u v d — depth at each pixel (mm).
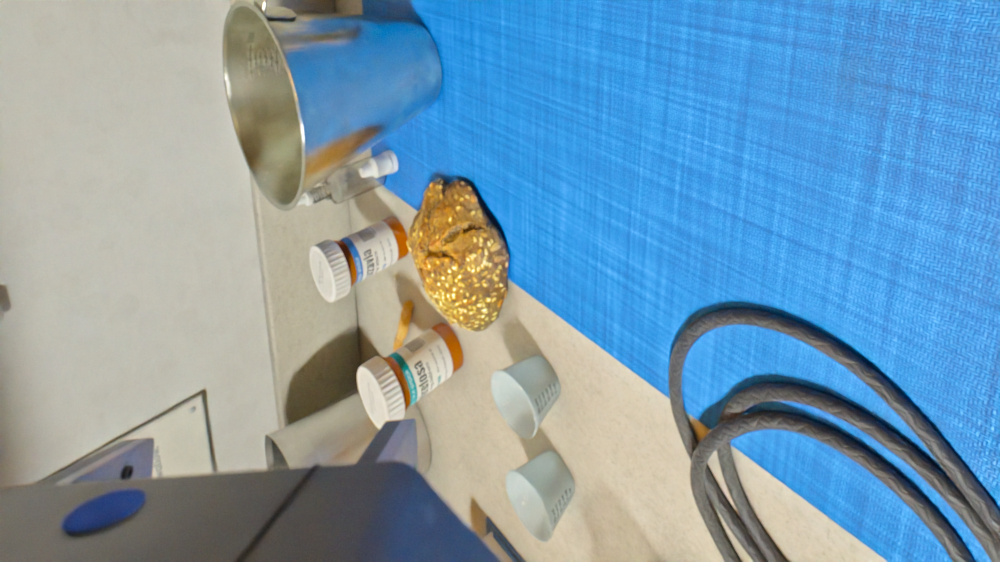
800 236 257
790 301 265
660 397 336
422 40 446
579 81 344
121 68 484
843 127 237
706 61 279
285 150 450
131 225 508
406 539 66
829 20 235
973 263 210
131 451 129
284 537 65
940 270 219
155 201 519
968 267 212
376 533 65
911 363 231
